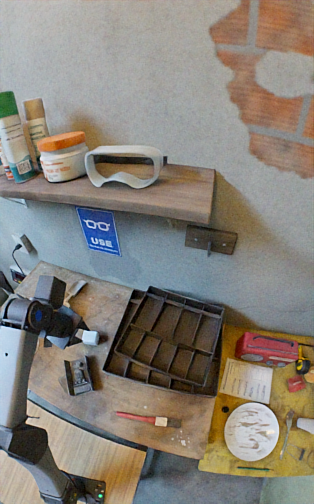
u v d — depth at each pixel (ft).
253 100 0.897
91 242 2.239
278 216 1.350
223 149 1.167
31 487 0.795
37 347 1.883
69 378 1.628
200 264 1.963
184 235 1.771
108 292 2.582
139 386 1.661
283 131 0.953
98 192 0.976
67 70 1.008
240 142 1.099
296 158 1.029
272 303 2.053
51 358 1.817
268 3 0.483
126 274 2.484
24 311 0.876
